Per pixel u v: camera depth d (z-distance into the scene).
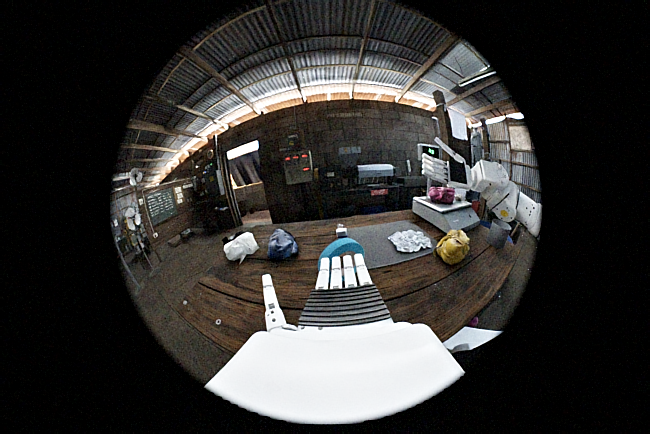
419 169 2.133
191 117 1.153
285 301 0.250
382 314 0.065
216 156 2.155
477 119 1.289
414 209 0.618
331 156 2.350
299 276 0.337
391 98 1.959
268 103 1.910
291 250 0.422
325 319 0.072
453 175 0.220
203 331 0.101
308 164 1.843
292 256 0.436
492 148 1.147
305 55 0.900
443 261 0.264
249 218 3.420
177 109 0.677
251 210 3.858
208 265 1.312
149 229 0.824
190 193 2.270
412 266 0.296
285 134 2.211
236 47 0.397
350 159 1.855
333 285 0.142
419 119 1.974
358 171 1.977
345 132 2.193
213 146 2.204
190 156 2.224
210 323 0.133
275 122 2.126
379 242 0.446
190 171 2.372
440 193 0.459
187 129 1.370
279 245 0.392
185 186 2.057
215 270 0.332
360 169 1.897
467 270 0.184
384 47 0.658
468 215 0.350
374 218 0.669
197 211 2.527
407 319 0.156
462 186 0.205
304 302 0.248
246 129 2.142
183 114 0.920
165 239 1.272
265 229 0.688
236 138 2.186
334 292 0.112
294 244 0.462
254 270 0.360
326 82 1.583
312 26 0.401
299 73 1.258
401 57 0.736
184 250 1.597
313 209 2.687
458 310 0.108
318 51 0.824
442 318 0.117
